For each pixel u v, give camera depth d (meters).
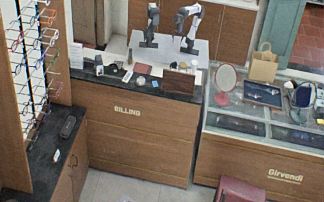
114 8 4.757
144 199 3.220
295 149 2.921
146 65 3.324
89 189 3.234
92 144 3.188
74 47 2.753
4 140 2.076
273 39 4.452
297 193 3.169
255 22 4.204
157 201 3.219
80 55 2.787
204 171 3.214
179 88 2.752
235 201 2.418
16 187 2.291
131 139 3.079
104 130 3.075
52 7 2.427
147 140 3.055
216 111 2.846
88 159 3.298
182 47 3.627
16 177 2.237
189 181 3.401
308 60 4.987
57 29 2.511
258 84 3.088
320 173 3.006
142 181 3.349
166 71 2.691
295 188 3.142
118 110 2.933
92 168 3.393
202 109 3.288
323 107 2.896
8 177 2.250
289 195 3.198
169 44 3.657
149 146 3.088
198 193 3.320
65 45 2.570
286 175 3.079
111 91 2.842
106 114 2.977
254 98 2.962
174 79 2.716
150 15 3.070
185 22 4.353
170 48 3.611
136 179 3.358
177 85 2.741
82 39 4.723
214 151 3.070
